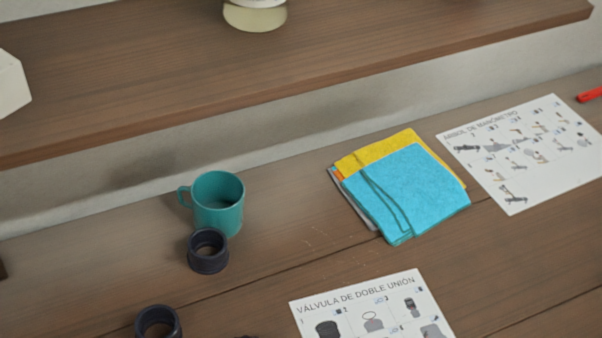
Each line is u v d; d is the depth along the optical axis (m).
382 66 0.780
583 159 1.213
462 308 0.984
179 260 1.004
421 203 1.077
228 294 0.971
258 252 1.024
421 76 1.198
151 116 0.681
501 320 0.975
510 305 0.993
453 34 0.815
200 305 0.955
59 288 0.957
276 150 1.171
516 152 1.212
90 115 0.675
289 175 1.135
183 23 0.790
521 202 1.132
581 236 1.092
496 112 1.283
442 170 1.118
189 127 1.034
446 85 1.253
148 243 1.020
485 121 1.263
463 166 1.180
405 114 1.263
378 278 1.008
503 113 1.282
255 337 0.896
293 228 1.060
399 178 1.103
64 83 0.704
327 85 0.762
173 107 0.692
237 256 1.016
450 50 0.814
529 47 1.281
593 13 1.292
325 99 1.128
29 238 1.010
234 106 0.720
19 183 0.965
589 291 1.029
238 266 1.004
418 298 0.989
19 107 0.675
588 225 1.109
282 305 0.965
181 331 0.919
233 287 0.980
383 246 1.049
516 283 1.021
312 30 0.799
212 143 1.084
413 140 1.174
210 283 0.981
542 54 1.319
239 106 0.723
